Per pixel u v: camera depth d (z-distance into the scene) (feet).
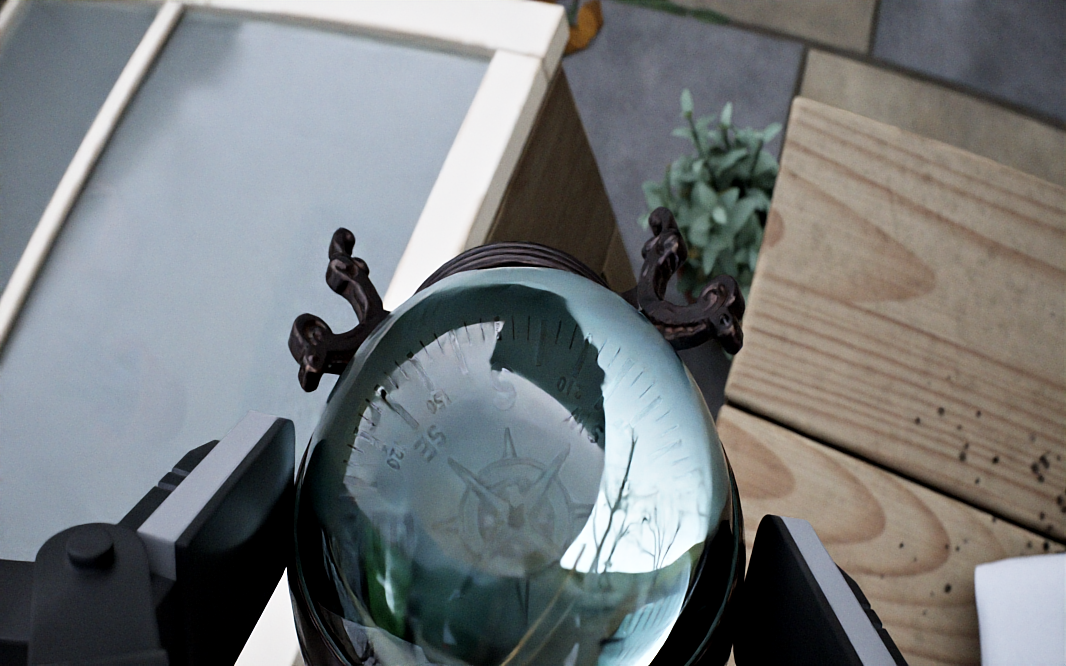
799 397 0.924
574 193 1.976
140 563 0.208
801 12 4.018
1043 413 0.792
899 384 0.876
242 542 0.285
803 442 0.909
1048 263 0.828
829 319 0.932
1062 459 0.769
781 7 4.073
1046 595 0.666
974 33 3.581
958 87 3.564
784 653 0.287
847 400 0.898
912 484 0.844
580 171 1.980
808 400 0.918
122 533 0.219
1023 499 0.780
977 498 0.806
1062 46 3.353
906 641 0.799
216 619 0.261
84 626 0.176
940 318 0.873
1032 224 0.847
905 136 0.945
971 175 0.895
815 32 3.957
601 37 4.479
